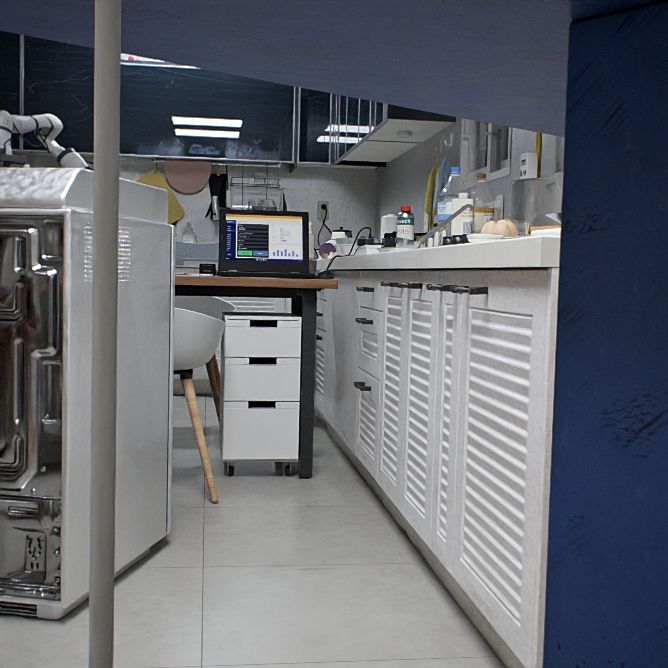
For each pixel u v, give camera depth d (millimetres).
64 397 1916
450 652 1862
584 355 325
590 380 324
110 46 169
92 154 5612
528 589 1538
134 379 2242
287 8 322
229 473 3395
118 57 171
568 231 330
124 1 319
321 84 449
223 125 5693
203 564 2379
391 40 362
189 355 2979
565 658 334
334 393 3890
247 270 3622
